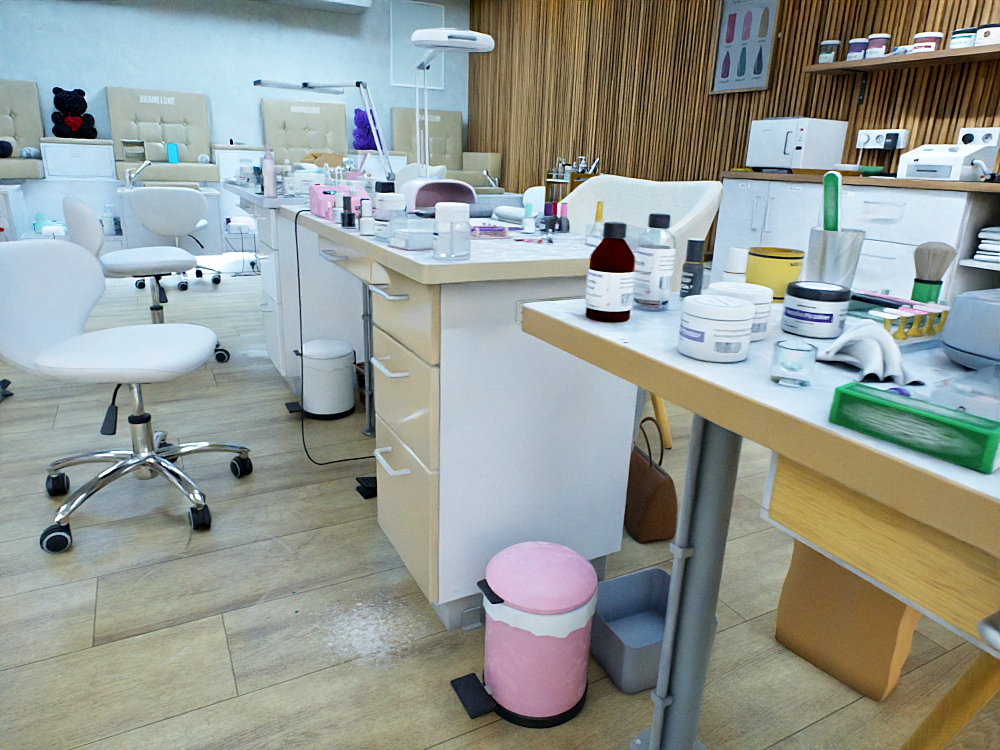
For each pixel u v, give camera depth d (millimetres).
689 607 957
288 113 5939
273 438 2227
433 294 1104
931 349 644
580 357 679
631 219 2241
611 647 1222
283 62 5907
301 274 2469
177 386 2674
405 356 1249
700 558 930
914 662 1317
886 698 1225
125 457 1752
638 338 643
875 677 1204
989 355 545
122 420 2325
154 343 1665
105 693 1169
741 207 3337
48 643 1281
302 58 5969
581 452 1357
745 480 2056
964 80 2796
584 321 703
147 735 1089
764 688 1237
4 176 4643
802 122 3115
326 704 1164
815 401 487
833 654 1262
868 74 3153
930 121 2931
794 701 1210
